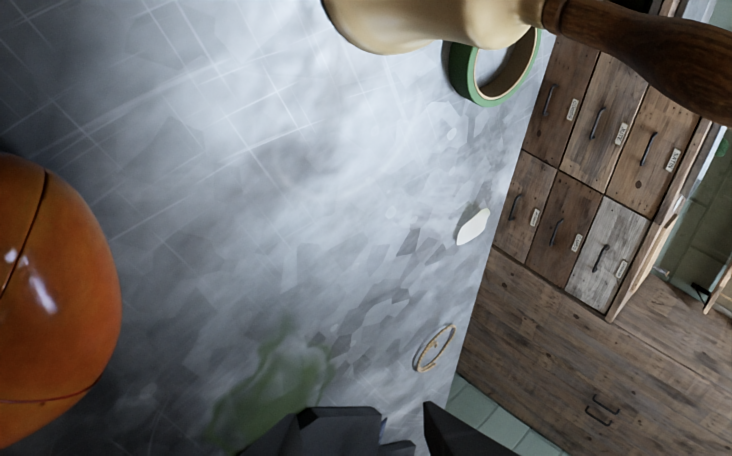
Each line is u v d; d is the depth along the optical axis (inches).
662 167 58.28
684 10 52.51
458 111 9.73
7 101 2.73
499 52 9.98
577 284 69.11
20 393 2.26
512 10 5.54
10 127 2.83
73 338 2.75
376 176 8.37
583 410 75.52
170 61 4.17
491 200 13.18
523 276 73.80
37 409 2.47
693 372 64.02
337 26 5.95
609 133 60.58
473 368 86.43
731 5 66.86
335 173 7.39
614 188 62.25
